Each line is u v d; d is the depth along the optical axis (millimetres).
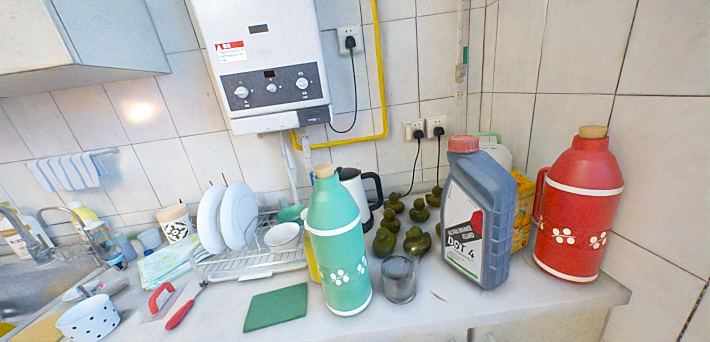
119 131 892
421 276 598
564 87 568
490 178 450
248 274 671
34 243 877
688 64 361
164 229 888
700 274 381
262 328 521
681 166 385
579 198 455
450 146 516
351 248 462
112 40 625
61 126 875
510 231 490
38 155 907
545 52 606
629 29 427
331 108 769
